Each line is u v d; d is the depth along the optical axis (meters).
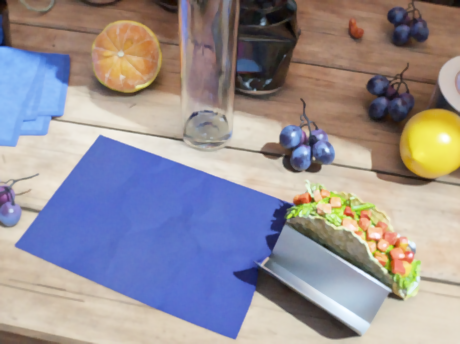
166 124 0.633
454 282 0.531
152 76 0.647
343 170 0.602
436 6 0.790
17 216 0.535
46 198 0.567
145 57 0.626
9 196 0.543
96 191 0.573
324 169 0.602
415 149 0.556
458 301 0.514
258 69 0.642
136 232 0.546
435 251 0.545
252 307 0.504
